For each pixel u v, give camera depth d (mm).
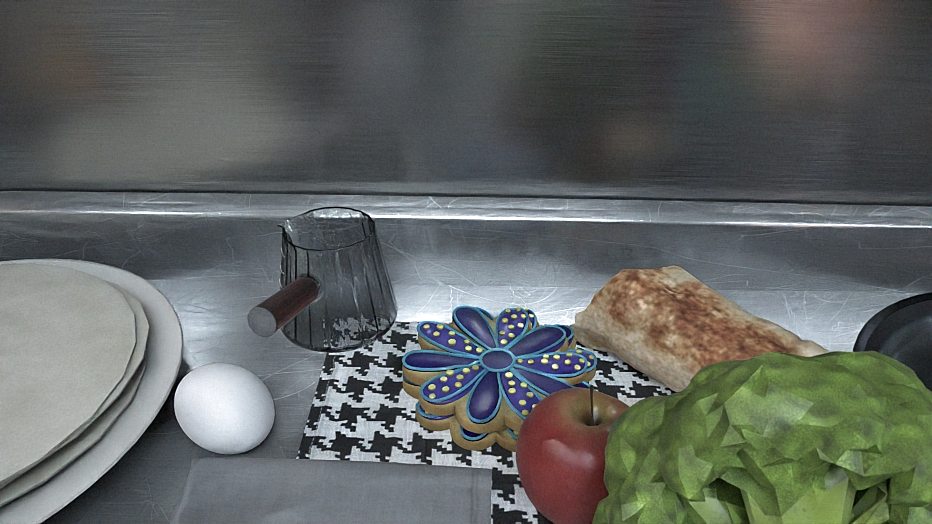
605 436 282
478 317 410
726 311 363
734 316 359
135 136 454
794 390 181
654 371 377
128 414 339
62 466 305
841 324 448
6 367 350
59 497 293
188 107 443
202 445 331
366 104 439
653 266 472
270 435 359
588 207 459
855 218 454
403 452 349
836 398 178
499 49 419
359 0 405
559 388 356
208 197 467
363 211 457
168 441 354
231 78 432
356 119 445
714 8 403
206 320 446
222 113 444
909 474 169
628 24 409
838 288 479
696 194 469
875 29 406
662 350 367
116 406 340
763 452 183
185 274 484
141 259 478
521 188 469
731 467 200
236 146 457
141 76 432
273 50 422
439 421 358
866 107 433
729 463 190
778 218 454
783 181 462
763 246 462
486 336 395
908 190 463
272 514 310
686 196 470
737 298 473
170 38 419
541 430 291
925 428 173
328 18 411
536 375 366
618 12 405
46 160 465
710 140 448
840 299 473
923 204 469
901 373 201
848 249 462
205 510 308
